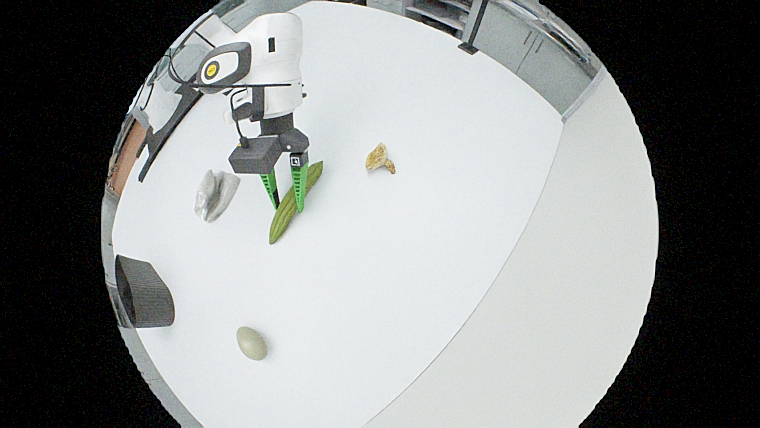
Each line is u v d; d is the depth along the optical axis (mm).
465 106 526
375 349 416
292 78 266
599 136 269
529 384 161
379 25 601
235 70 211
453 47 583
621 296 105
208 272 432
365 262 448
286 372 399
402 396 383
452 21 1197
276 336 414
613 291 123
